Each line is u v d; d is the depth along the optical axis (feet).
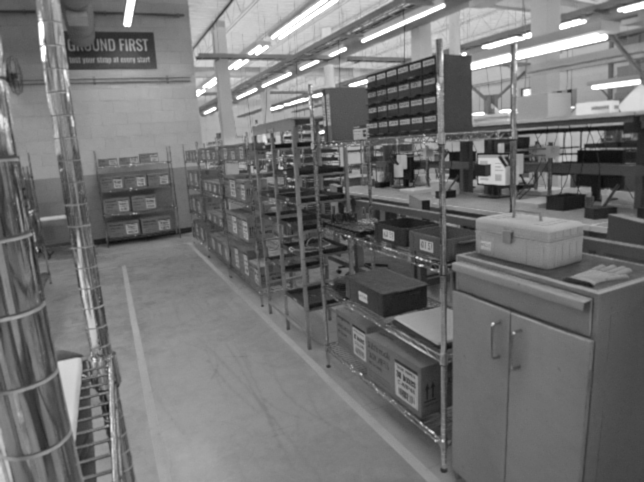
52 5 1.618
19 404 0.501
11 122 0.488
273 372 10.104
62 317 14.439
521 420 5.142
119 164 25.940
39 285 0.522
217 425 8.230
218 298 15.462
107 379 1.884
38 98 24.239
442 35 46.770
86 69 24.964
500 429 5.473
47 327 0.531
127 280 18.406
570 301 4.304
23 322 0.497
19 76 23.699
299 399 8.948
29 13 23.423
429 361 7.193
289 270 12.172
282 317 13.374
